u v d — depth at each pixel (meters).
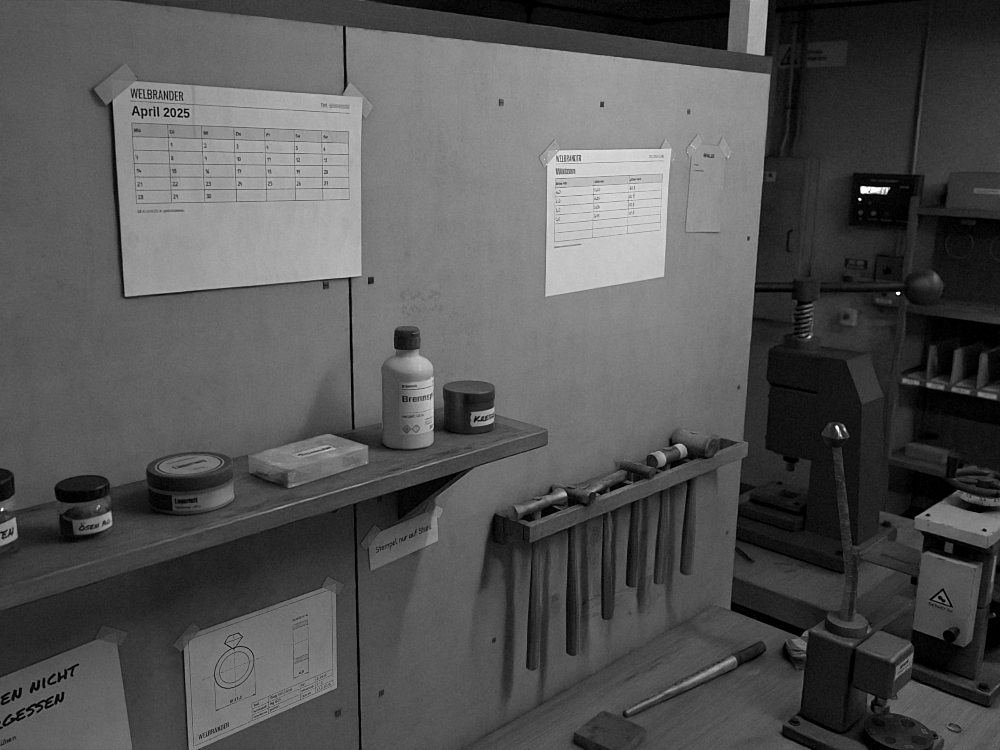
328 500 1.007
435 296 1.291
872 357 4.538
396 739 1.386
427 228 1.261
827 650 1.485
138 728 1.089
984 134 4.050
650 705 1.594
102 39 0.931
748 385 5.026
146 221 0.990
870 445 2.386
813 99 4.542
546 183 1.405
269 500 0.982
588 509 1.489
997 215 3.739
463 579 1.427
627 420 1.650
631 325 1.611
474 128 1.288
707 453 1.700
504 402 1.423
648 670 1.712
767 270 4.679
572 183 1.444
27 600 0.802
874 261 4.460
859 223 4.420
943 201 4.172
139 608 1.064
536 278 1.426
